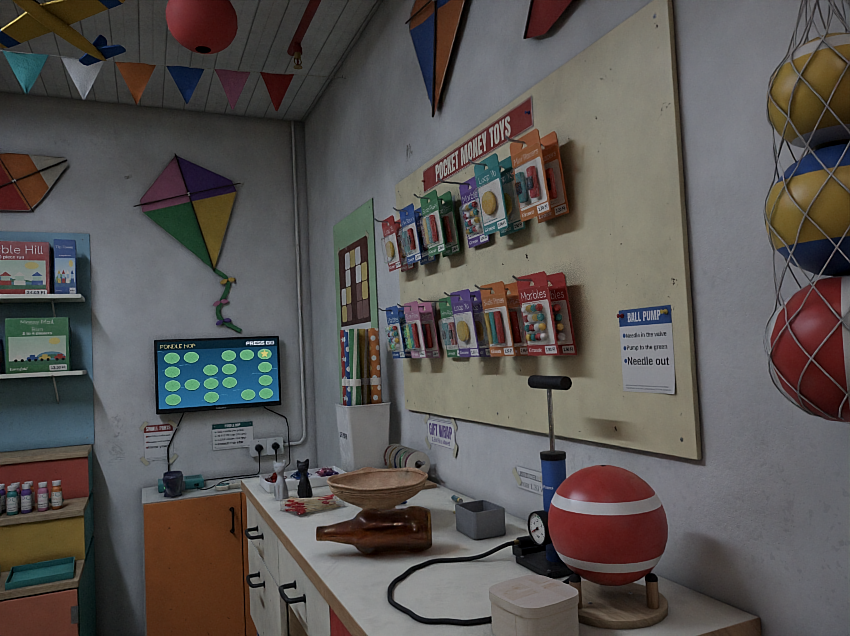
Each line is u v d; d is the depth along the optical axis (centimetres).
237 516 288.2
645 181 112.7
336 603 110.2
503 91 158.6
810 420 87.2
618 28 118.1
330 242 308.5
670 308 108.0
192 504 281.0
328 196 309.7
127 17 237.5
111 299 309.3
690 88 104.8
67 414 298.6
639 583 110.4
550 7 136.6
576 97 129.9
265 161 342.8
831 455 84.7
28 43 253.2
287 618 171.3
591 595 103.0
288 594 156.6
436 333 195.3
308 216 348.0
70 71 234.8
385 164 236.4
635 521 93.5
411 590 112.1
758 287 94.1
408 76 214.2
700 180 103.4
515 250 152.7
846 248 68.6
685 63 105.6
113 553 303.3
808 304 70.3
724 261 99.5
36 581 227.9
